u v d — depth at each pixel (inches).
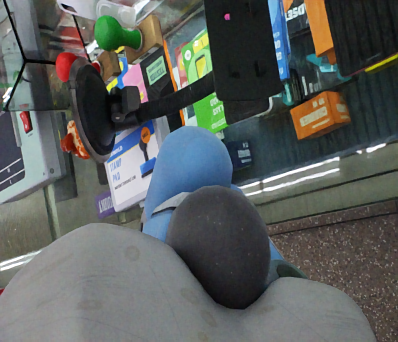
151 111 13.82
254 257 2.77
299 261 52.17
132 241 2.46
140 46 14.53
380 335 46.60
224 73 10.10
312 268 51.09
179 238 2.81
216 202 2.84
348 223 47.59
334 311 2.70
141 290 2.20
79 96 12.34
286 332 2.50
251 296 2.83
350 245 47.70
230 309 2.68
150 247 2.49
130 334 2.01
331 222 48.90
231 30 10.38
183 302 2.29
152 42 14.29
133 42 14.32
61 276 2.18
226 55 10.21
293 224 52.23
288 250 53.07
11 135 20.59
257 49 10.45
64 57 14.91
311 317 2.58
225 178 4.26
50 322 2.02
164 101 13.72
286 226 52.92
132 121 13.91
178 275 2.42
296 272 6.14
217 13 10.38
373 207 45.65
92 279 2.14
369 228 46.14
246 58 10.33
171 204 3.42
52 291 2.14
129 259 2.32
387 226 44.92
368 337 2.66
